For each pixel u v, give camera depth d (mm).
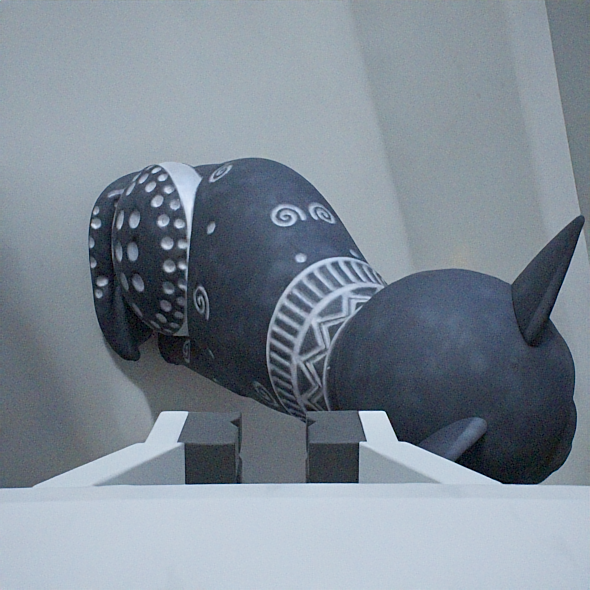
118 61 348
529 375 171
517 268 416
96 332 352
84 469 97
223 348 265
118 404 361
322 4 403
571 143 447
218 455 110
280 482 414
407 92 411
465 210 419
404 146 424
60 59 334
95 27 341
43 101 332
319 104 407
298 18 396
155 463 103
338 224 265
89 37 340
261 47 386
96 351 353
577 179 453
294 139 401
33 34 328
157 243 286
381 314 185
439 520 68
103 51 344
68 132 338
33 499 72
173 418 119
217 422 118
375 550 62
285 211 257
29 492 75
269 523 67
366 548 63
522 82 379
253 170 274
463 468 98
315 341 220
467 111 398
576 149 446
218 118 376
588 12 411
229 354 263
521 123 385
